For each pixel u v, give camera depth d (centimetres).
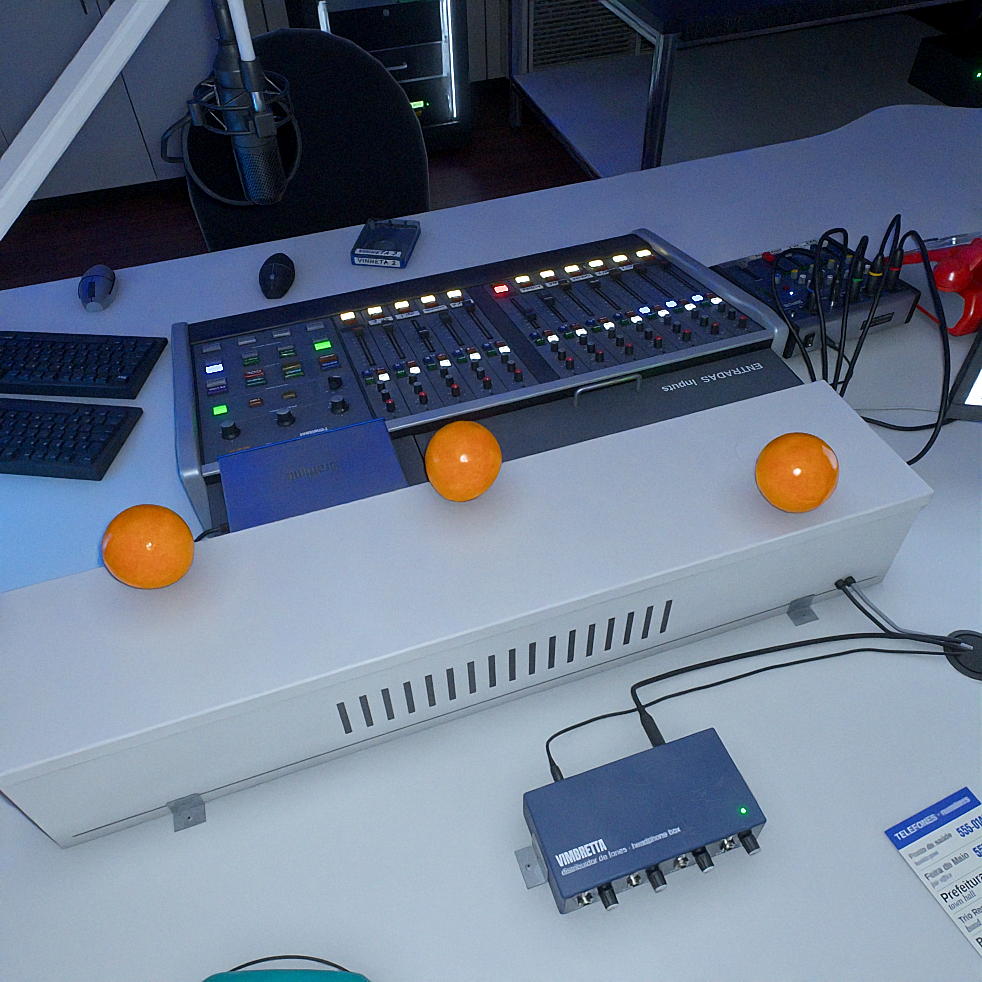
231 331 130.0
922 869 79.2
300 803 84.7
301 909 77.9
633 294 130.4
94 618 80.6
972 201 163.9
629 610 86.7
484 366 115.9
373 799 84.8
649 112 243.8
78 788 75.9
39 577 105.0
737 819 77.8
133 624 80.0
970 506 110.2
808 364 118.6
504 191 327.7
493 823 82.9
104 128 301.2
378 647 77.7
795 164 176.2
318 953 75.4
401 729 88.1
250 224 173.6
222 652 77.7
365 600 81.4
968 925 76.0
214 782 82.9
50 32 277.1
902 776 85.5
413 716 87.0
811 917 76.7
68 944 76.4
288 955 72.9
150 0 74.5
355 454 98.1
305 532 87.5
